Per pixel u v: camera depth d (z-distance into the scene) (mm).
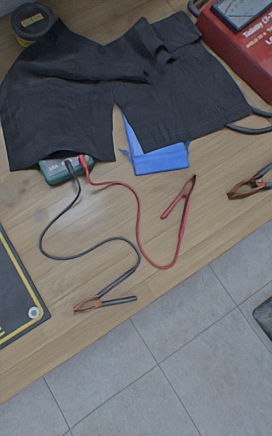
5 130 421
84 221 393
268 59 419
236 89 439
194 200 404
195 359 1130
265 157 423
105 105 435
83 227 391
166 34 469
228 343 1147
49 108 385
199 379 1112
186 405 1089
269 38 427
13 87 407
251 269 1223
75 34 461
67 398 1086
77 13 484
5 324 355
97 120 429
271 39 427
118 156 419
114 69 430
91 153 391
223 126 434
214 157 421
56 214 395
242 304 1186
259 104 446
